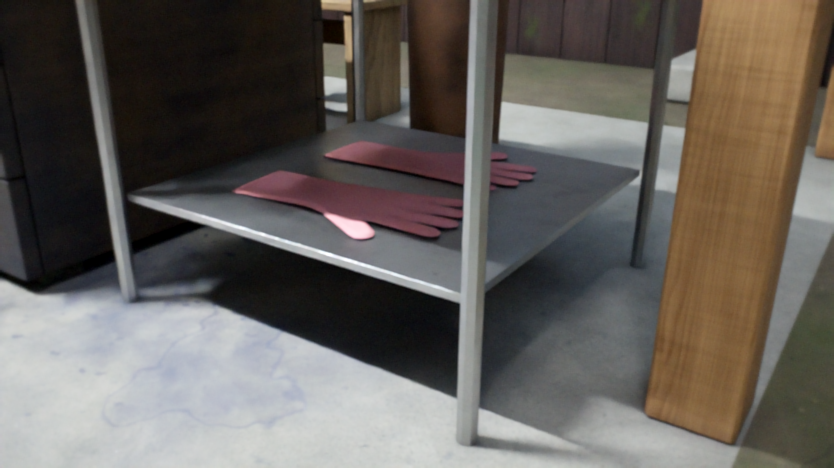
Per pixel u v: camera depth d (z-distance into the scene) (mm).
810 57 594
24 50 938
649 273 1099
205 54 1174
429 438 742
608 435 748
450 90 1420
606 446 732
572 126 1903
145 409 782
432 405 793
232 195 950
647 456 719
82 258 1070
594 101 2172
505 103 2143
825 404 797
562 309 994
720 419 729
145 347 896
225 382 829
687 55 2277
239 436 742
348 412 780
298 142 1183
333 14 3401
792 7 588
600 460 713
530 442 737
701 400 735
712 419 734
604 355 888
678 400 748
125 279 985
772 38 603
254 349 894
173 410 780
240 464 703
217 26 1182
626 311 990
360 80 1303
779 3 592
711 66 635
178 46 1129
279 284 1056
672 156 1662
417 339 919
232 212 894
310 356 880
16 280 1060
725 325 698
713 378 720
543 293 1036
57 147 1003
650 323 960
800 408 790
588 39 2778
